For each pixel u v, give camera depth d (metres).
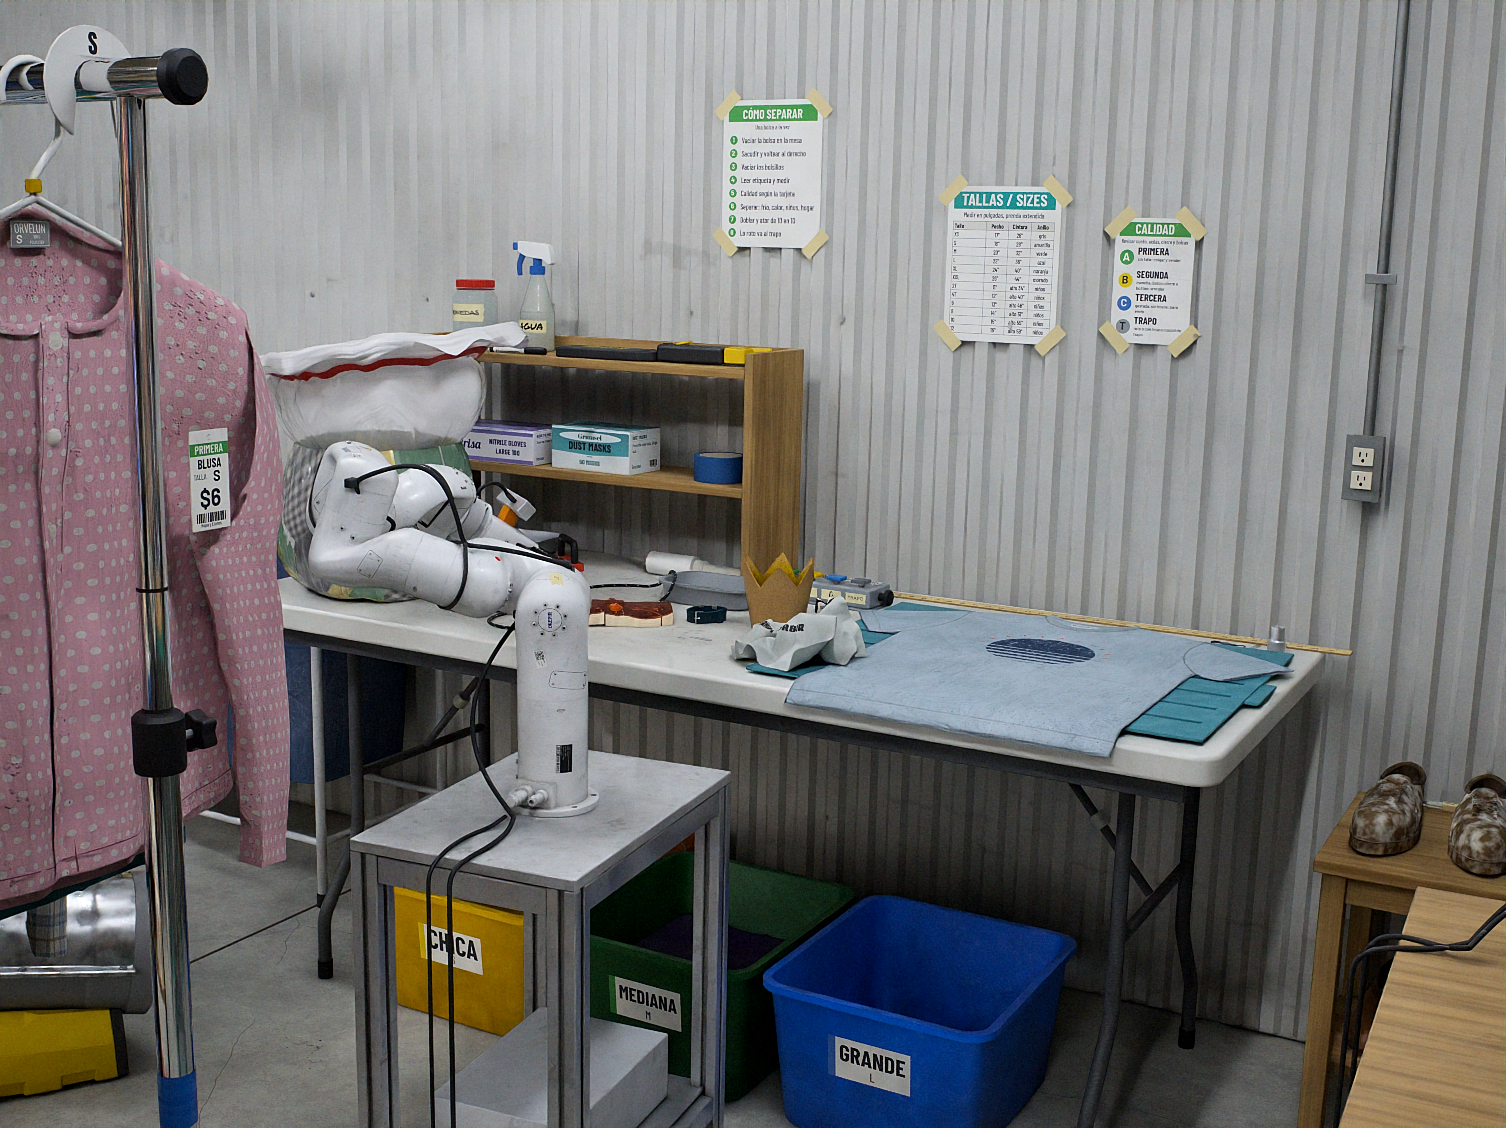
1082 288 3.011
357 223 3.787
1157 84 2.891
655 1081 2.443
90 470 1.427
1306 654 2.802
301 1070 2.844
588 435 3.314
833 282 3.249
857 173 3.176
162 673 1.358
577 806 2.258
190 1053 1.425
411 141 3.683
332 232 3.827
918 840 3.335
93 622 1.451
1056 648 2.739
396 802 3.998
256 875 3.704
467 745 3.871
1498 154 2.647
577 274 3.534
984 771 3.250
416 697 3.915
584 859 2.093
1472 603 2.757
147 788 1.371
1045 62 2.981
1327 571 2.877
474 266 3.662
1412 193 2.715
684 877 3.206
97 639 1.454
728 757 3.532
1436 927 1.332
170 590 1.535
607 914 3.001
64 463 1.398
